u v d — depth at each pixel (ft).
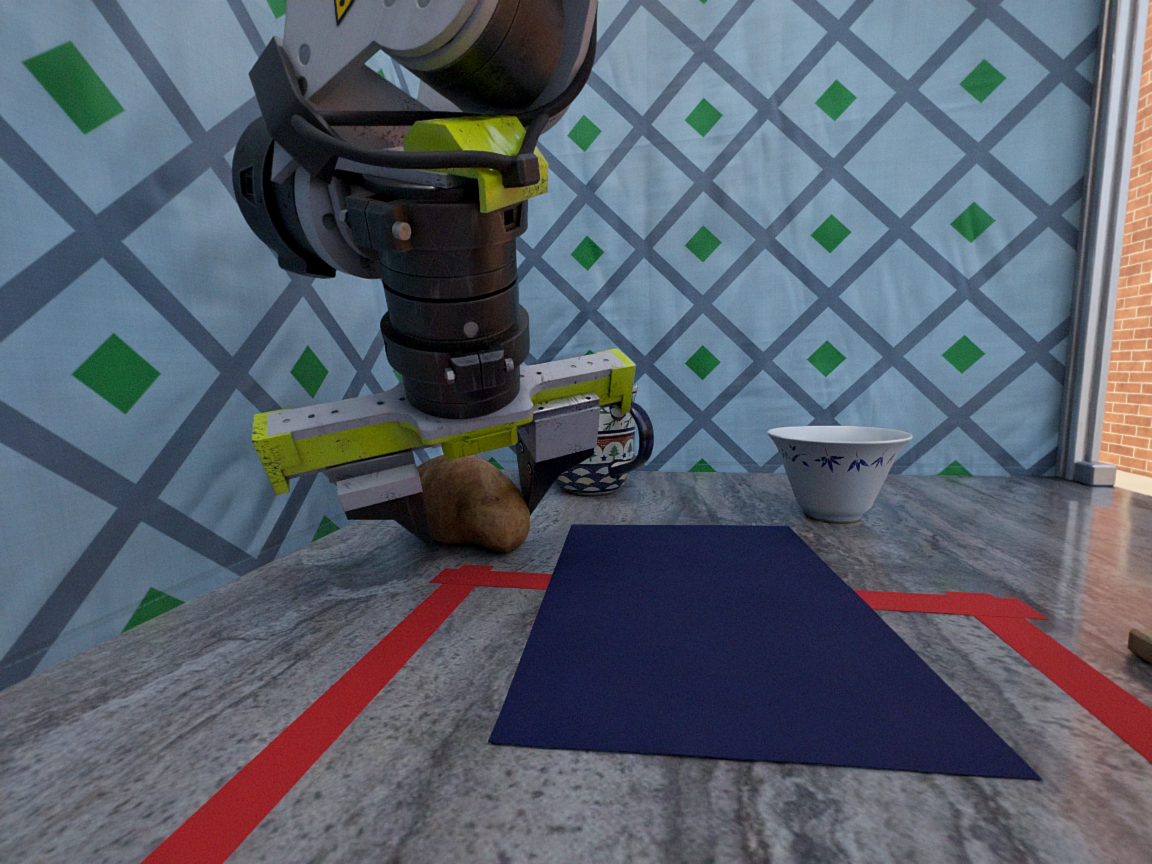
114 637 0.703
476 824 0.394
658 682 0.562
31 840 0.392
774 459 1.643
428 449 1.597
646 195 1.616
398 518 0.852
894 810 0.395
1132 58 1.273
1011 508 1.180
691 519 1.169
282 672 0.606
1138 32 1.262
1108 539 0.963
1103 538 0.969
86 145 0.673
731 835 0.378
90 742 0.497
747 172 1.546
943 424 1.527
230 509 0.888
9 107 0.595
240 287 0.910
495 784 0.432
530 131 0.575
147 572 0.749
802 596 0.757
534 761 0.456
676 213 1.604
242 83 0.915
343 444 0.746
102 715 0.537
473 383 0.663
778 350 1.596
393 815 0.404
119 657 0.651
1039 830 0.375
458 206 0.547
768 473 1.642
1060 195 1.392
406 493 0.804
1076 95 1.355
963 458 1.528
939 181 1.446
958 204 1.444
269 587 0.857
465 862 0.363
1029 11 1.352
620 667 0.593
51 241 0.635
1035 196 1.404
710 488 1.462
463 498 0.956
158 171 0.766
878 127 1.459
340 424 0.725
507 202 0.565
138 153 0.738
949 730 0.476
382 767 0.454
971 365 1.491
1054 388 1.455
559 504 1.336
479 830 0.389
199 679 0.597
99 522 0.687
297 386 1.046
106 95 0.697
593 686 0.558
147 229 0.750
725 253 1.590
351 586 0.851
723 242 1.587
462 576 0.876
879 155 1.468
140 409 0.740
